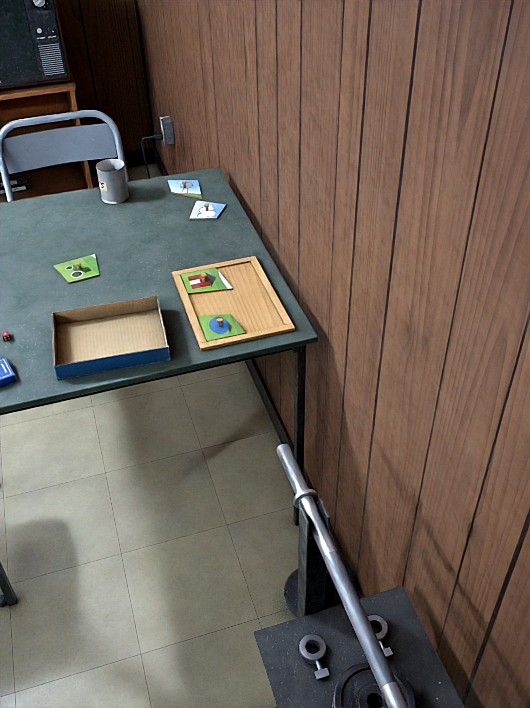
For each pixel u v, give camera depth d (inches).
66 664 71.02
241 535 81.77
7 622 74.45
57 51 114.75
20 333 65.04
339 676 50.36
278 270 71.60
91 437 93.35
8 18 109.68
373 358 55.41
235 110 79.45
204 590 76.73
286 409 86.92
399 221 45.82
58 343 63.67
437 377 45.42
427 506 51.49
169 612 74.93
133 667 70.67
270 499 85.43
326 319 64.48
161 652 71.74
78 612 75.13
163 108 127.67
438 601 53.38
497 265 36.13
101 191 81.91
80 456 90.99
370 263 51.90
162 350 60.91
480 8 32.91
